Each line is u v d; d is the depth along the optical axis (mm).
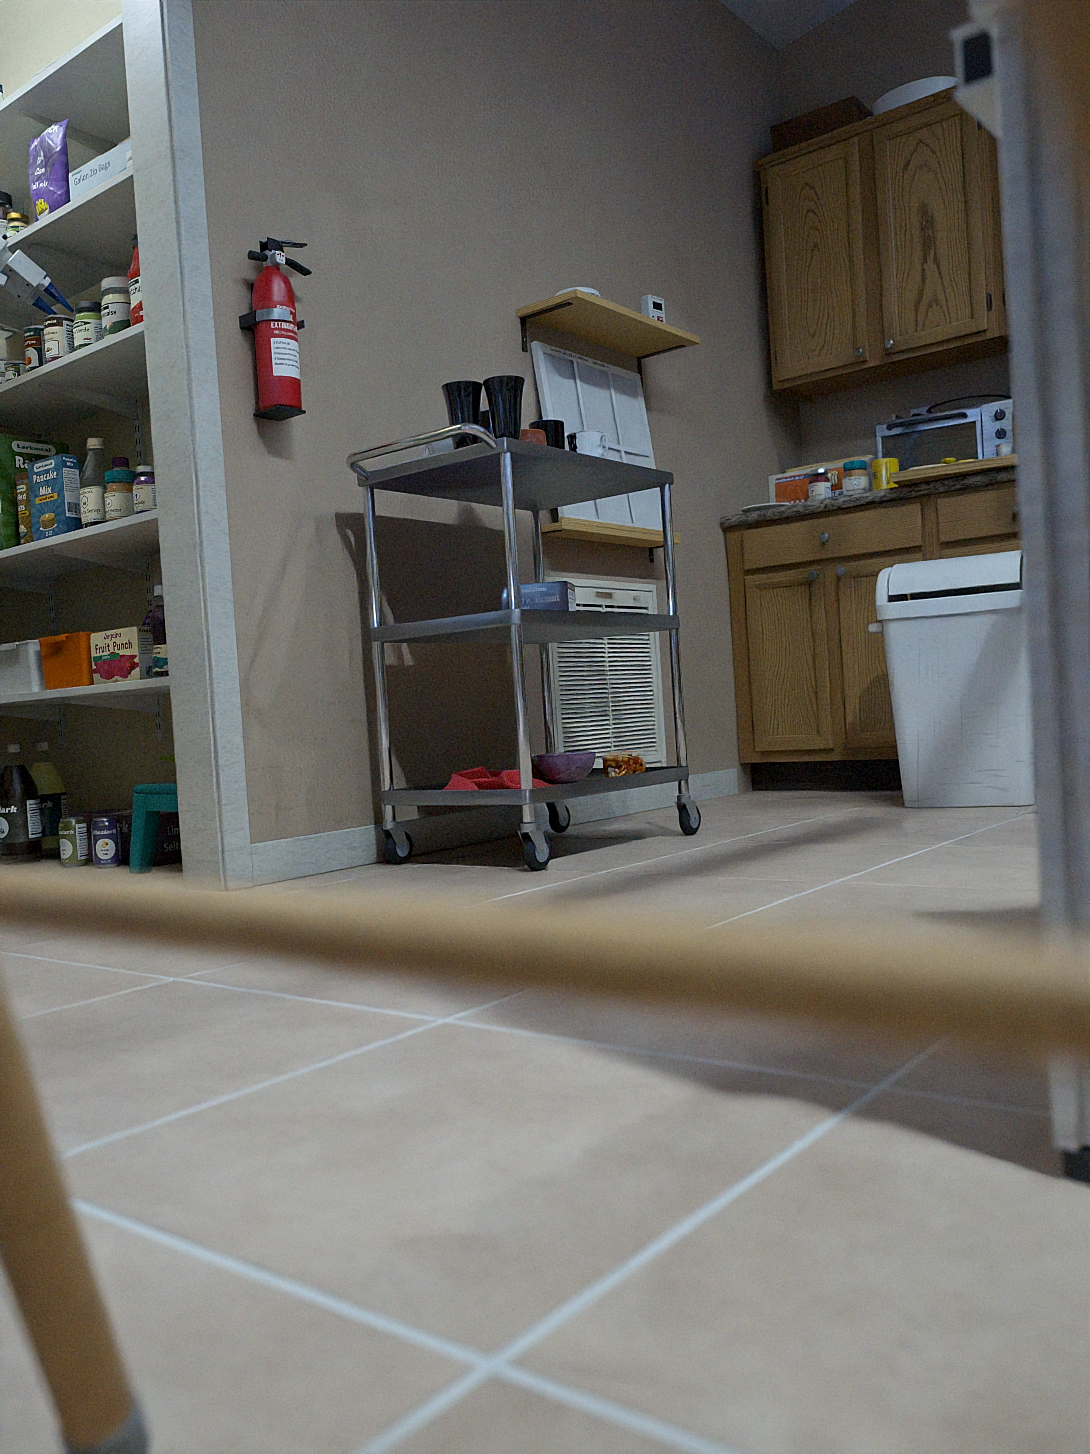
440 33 2941
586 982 218
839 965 188
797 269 4052
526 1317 627
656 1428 527
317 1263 706
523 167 3180
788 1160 816
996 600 2953
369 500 2568
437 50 2930
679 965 206
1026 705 2959
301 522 2543
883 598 3100
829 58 4267
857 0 4191
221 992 1452
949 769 3057
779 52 4384
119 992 1491
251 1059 1150
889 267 3845
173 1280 696
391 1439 531
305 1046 1184
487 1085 1023
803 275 4040
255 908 279
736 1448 507
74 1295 478
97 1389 496
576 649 3279
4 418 3179
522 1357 589
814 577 3713
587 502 3242
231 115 2436
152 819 2737
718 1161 822
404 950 246
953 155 3709
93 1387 495
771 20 4207
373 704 2687
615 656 3459
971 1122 865
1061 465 730
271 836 2452
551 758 2661
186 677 2383
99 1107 1030
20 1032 1315
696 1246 697
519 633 2334
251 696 2425
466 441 2463
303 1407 558
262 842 2427
